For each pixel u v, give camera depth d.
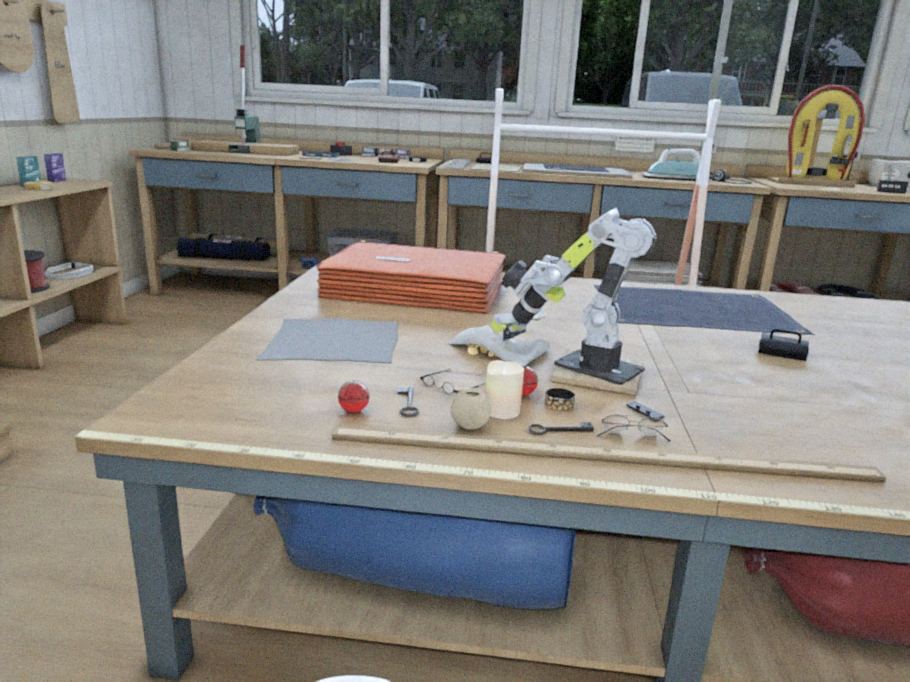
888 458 1.274
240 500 1.788
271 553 1.587
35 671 1.465
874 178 3.912
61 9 3.229
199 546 1.599
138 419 1.279
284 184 3.839
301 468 1.171
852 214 3.555
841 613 1.334
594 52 49.230
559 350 1.757
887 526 1.084
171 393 1.395
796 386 1.597
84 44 3.567
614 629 1.407
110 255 3.515
